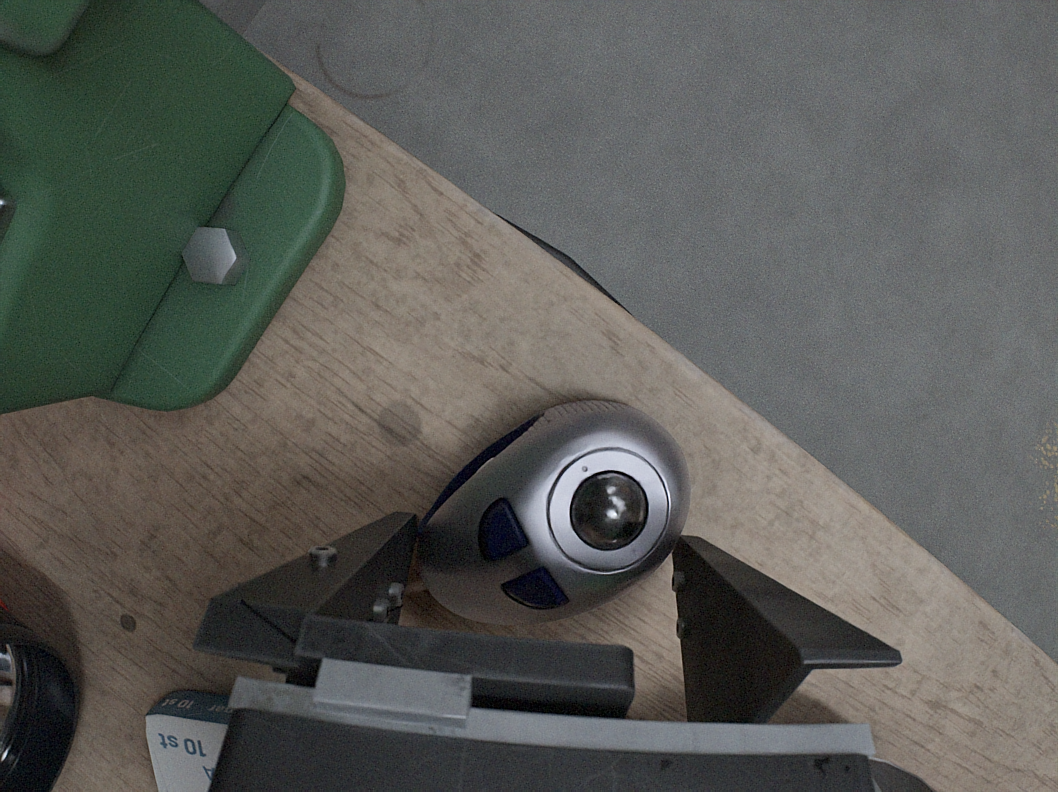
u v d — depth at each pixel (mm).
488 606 182
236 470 218
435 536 186
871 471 1089
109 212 142
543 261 203
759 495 206
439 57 1057
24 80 96
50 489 225
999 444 1066
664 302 1081
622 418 180
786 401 1086
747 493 206
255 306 195
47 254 131
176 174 157
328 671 92
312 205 189
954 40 987
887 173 1027
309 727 89
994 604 1101
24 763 220
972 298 1040
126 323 180
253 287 193
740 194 1051
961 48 987
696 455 206
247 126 171
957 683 209
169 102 136
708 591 158
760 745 90
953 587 205
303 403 213
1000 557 1090
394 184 203
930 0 981
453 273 205
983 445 1069
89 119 117
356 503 216
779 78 1022
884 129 1018
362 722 91
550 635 217
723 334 1081
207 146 161
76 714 224
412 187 202
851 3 995
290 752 86
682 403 205
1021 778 212
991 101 995
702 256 1068
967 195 1020
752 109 1032
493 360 207
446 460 212
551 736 91
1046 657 207
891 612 208
